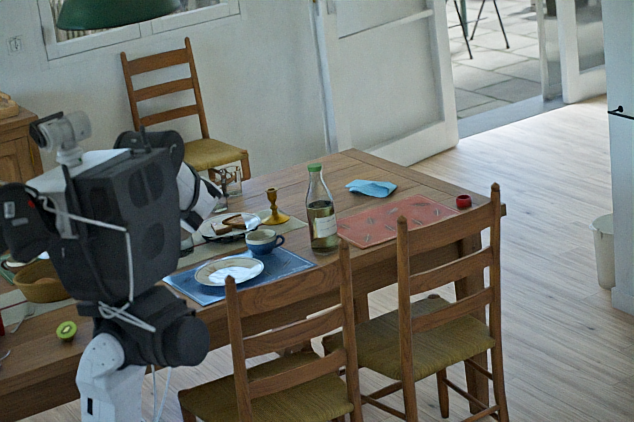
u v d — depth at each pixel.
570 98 7.476
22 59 5.657
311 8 6.150
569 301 4.958
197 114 6.198
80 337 3.391
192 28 6.073
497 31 9.535
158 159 2.753
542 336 4.704
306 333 3.317
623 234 4.704
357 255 3.706
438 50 6.756
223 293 3.548
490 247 3.626
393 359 3.701
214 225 3.967
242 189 4.399
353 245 3.784
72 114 2.799
